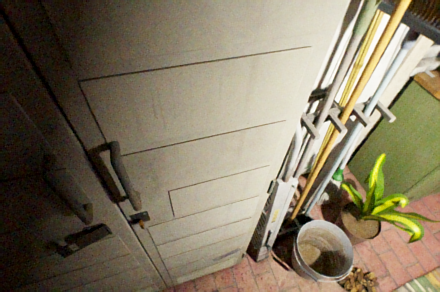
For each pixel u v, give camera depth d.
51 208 0.486
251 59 0.366
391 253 1.530
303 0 0.321
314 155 1.672
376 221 1.455
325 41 0.387
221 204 0.722
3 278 0.646
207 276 1.406
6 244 0.532
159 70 0.334
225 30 0.319
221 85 0.385
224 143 0.500
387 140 1.514
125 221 0.626
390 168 1.536
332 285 1.410
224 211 0.760
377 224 1.444
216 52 0.343
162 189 0.564
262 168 0.628
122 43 0.292
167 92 0.364
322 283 1.413
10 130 0.332
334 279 1.431
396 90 1.335
